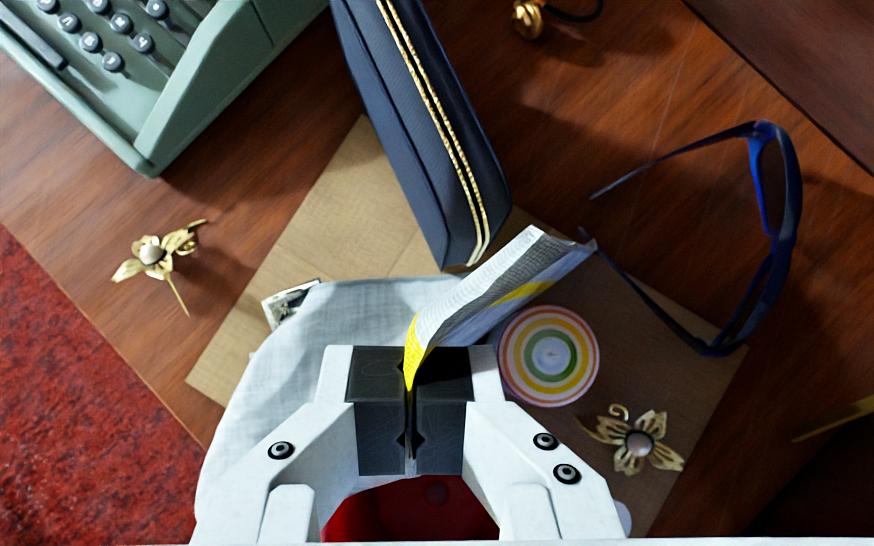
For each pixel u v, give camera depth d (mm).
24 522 1078
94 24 372
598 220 375
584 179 378
